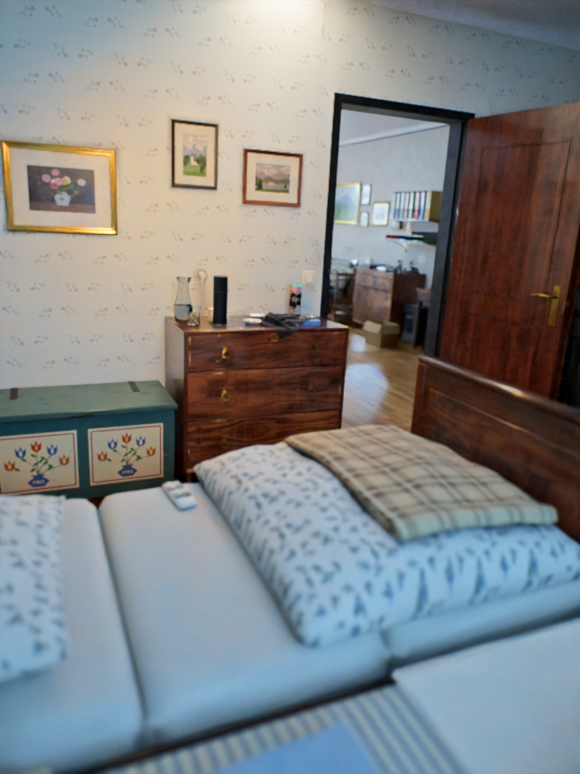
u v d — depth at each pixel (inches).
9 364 115.04
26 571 48.35
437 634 51.86
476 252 139.60
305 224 131.52
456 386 81.21
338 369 123.81
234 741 39.17
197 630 49.26
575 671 46.49
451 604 53.03
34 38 102.65
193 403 113.01
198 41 113.05
